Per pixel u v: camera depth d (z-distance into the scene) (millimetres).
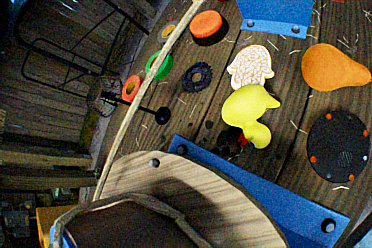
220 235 102
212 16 257
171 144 285
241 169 211
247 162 215
